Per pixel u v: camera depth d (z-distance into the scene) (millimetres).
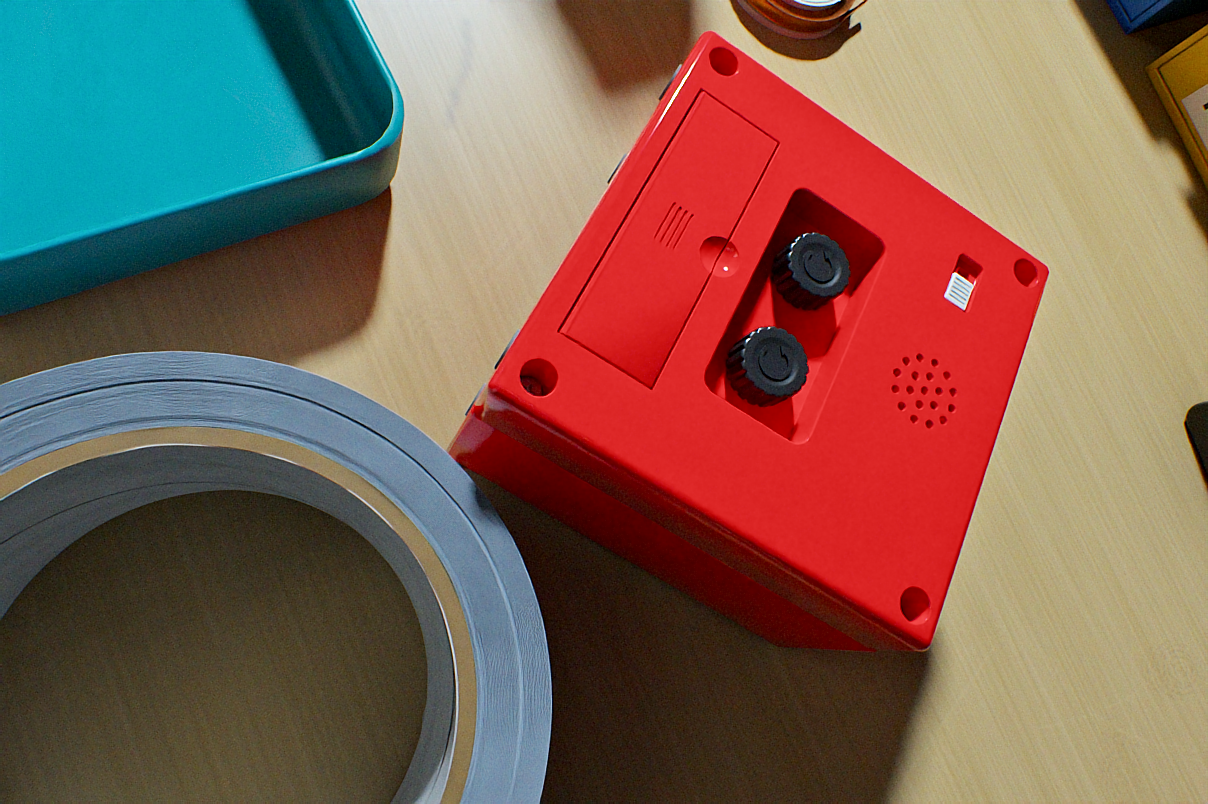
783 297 160
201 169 178
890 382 154
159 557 160
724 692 189
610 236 143
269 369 132
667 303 143
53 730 148
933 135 254
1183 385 262
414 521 133
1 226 163
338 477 131
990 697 211
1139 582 236
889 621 142
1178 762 224
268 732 158
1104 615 229
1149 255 272
